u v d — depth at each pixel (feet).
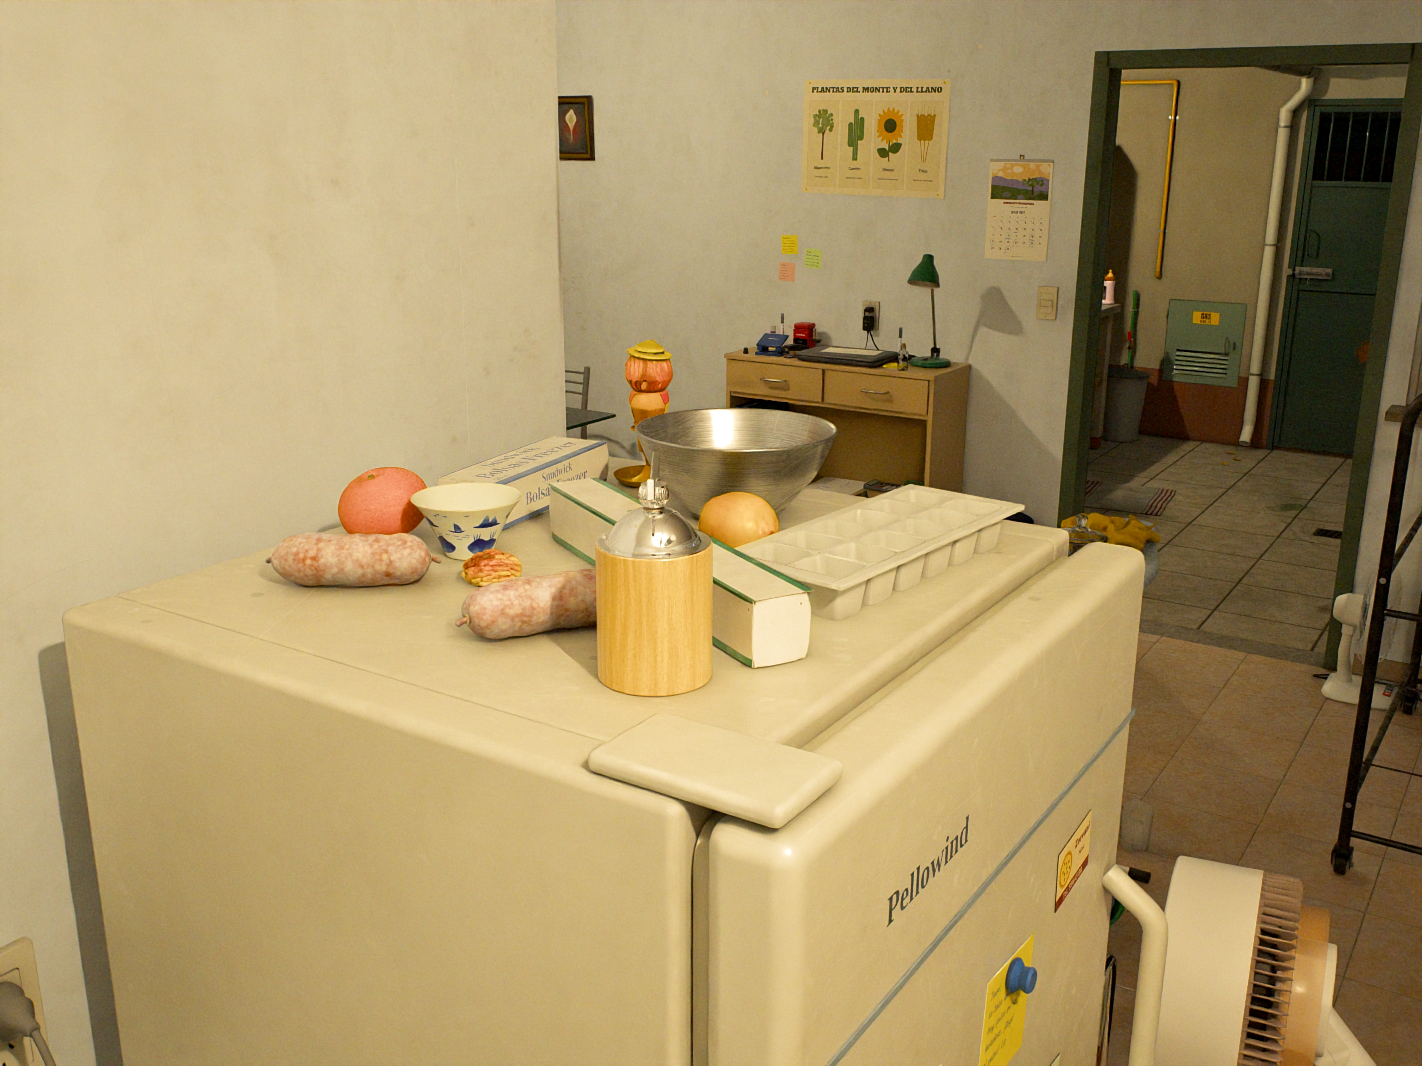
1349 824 11.035
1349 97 24.401
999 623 2.992
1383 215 24.588
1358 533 15.072
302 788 2.665
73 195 3.148
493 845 2.397
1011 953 3.075
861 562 3.024
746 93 17.946
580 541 3.366
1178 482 24.005
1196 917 4.911
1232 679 15.294
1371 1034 9.251
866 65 16.945
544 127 4.477
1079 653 3.155
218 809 2.842
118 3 3.166
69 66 3.091
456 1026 2.576
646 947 2.250
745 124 18.062
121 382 3.327
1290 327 25.842
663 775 2.165
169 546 3.517
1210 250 26.301
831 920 2.190
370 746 2.519
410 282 4.084
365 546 3.108
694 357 19.384
